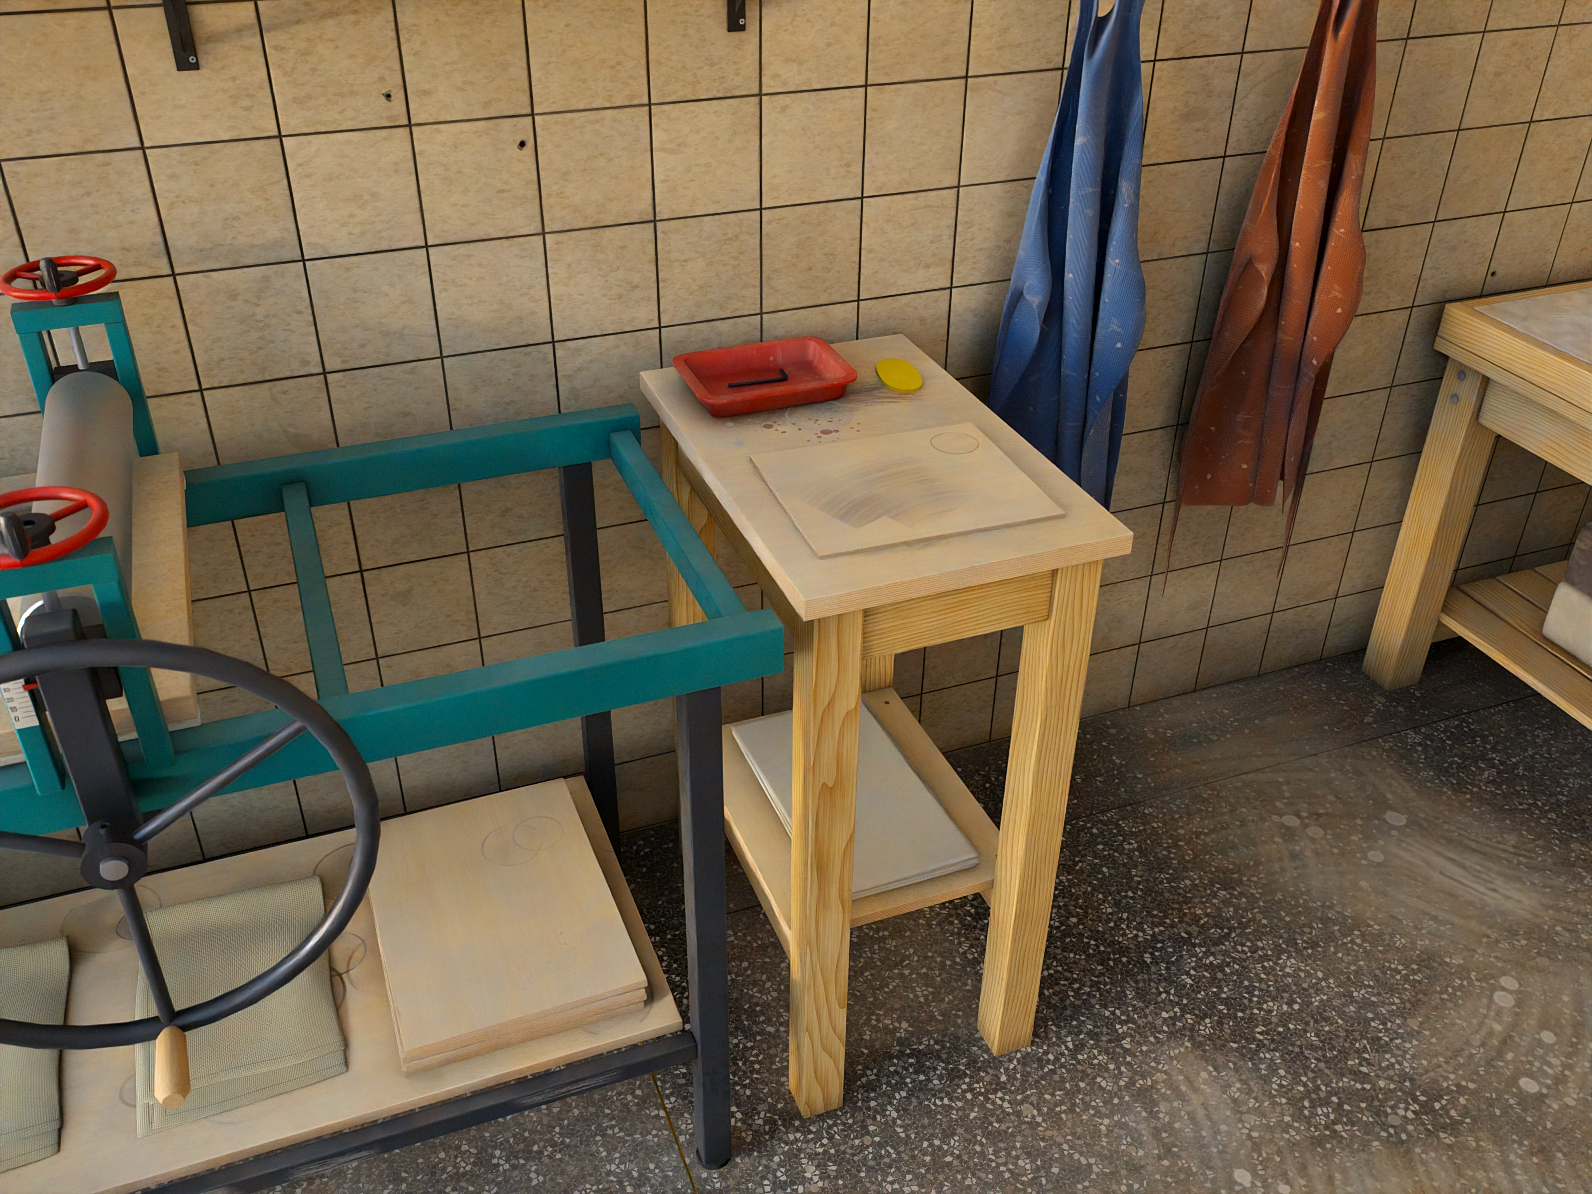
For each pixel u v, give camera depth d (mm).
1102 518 1623
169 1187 1602
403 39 1680
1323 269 2220
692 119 1854
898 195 2018
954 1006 2147
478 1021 1720
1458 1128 1973
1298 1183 1899
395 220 1784
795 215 1977
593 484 2081
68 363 1732
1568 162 2445
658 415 2061
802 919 1786
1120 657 2683
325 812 2210
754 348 1942
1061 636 1667
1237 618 2746
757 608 2310
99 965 1853
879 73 1914
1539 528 2940
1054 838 1856
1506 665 2633
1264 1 2070
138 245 1691
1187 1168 1916
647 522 2149
